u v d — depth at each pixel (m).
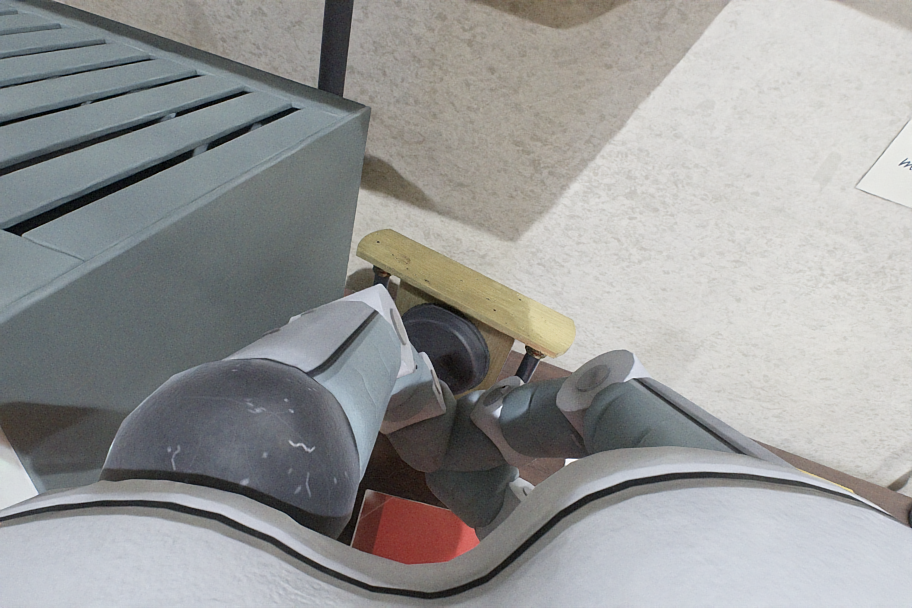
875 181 0.253
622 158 0.281
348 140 0.227
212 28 0.299
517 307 0.216
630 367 0.084
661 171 0.279
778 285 0.299
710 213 0.286
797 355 0.323
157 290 0.131
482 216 0.325
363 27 0.276
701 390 0.360
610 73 0.258
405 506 0.228
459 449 0.120
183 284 0.142
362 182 0.334
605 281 0.329
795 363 0.327
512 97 0.278
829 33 0.224
